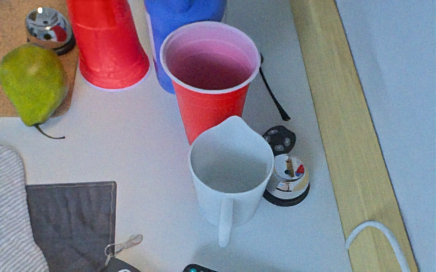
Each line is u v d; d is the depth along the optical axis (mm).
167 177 450
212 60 428
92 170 444
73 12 419
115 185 437
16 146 447
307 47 535
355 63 477
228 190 446
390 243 373
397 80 383
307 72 543
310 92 530
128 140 466
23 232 398
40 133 458
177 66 407
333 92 451
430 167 338
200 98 372
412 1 349
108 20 425
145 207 430
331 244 434
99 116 477
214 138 392
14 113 462
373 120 440
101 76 482
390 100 399
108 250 404
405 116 373
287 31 577
